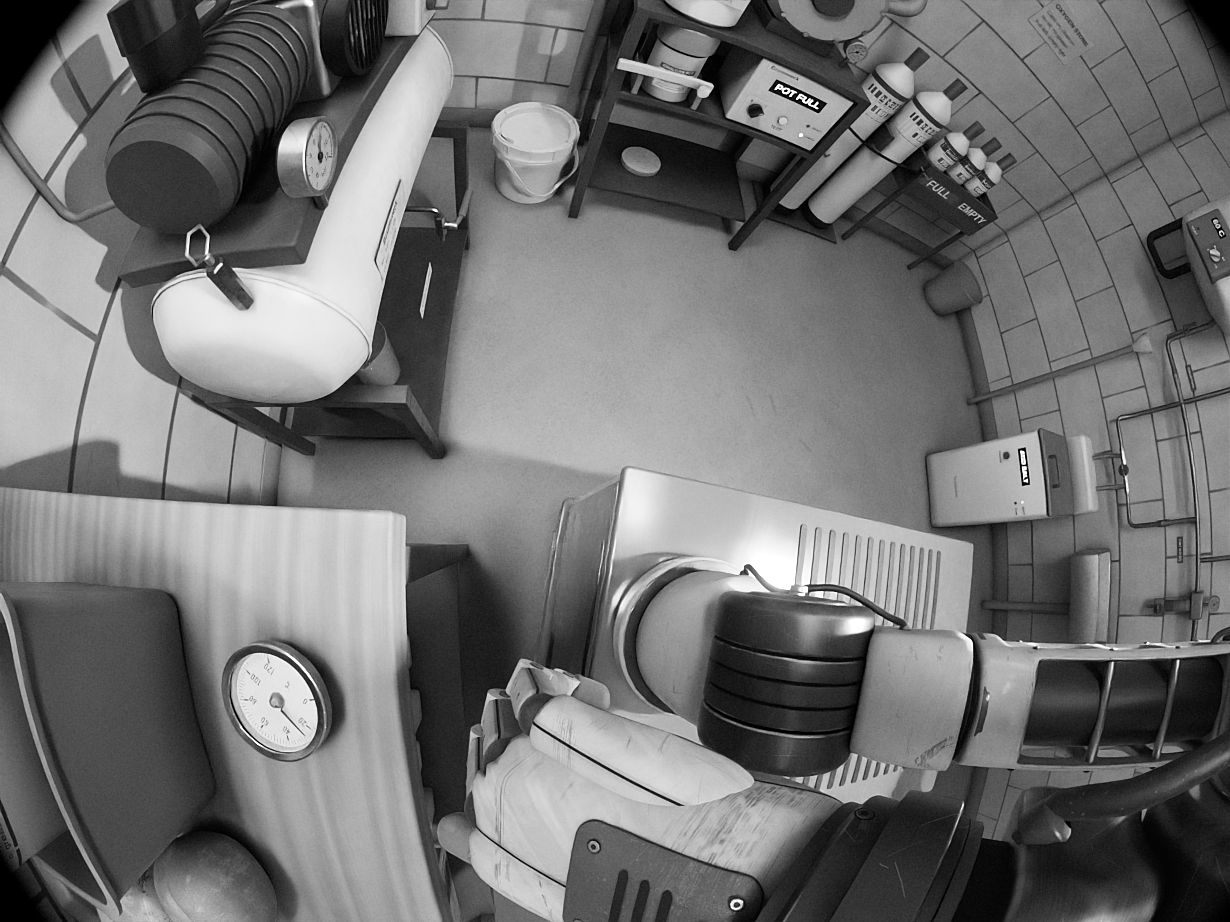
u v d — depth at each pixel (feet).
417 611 2.474
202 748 0.450
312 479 3.012
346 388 1.877
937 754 0.697
